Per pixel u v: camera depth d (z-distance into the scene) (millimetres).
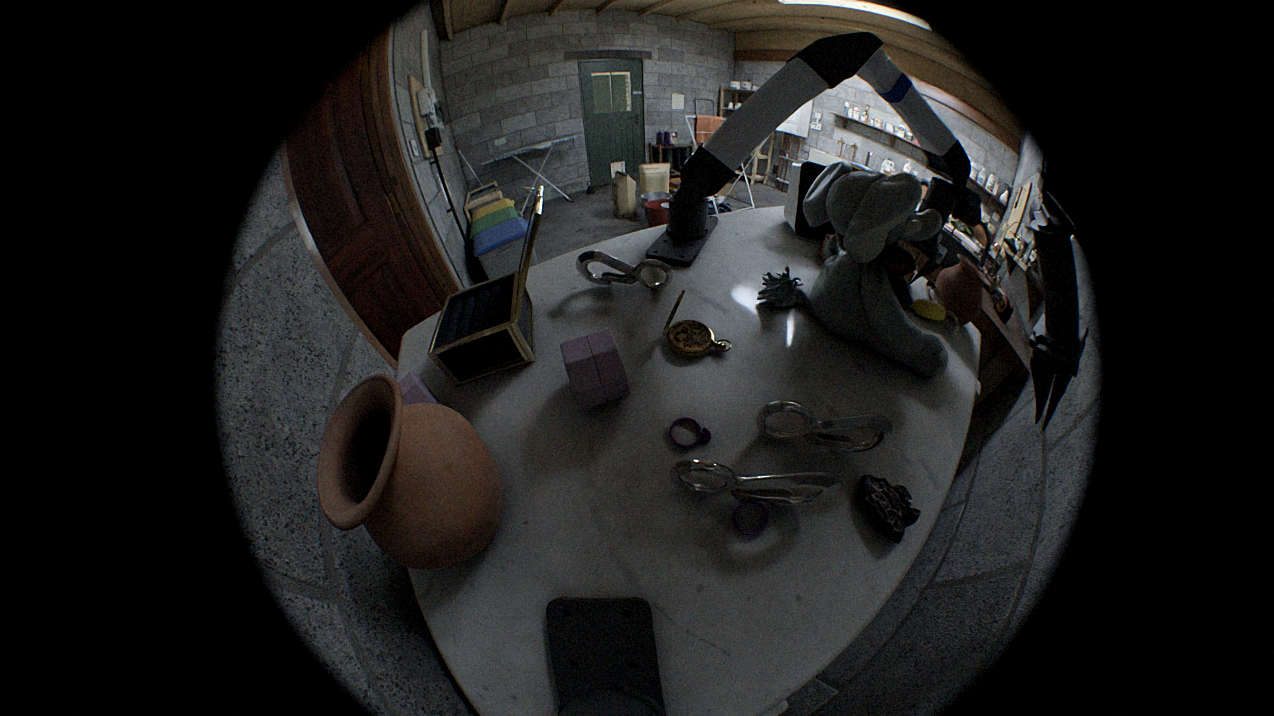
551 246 2163
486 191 2002
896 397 228
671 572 153
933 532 306
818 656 100
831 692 140
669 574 152
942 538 263
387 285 742
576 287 336
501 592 136
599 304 313
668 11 1199
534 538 164
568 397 237
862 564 139
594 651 110
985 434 334
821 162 2231
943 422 204
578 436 214
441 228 910
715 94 2753
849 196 176
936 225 159
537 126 2213
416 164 601
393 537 83
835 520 165
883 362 258
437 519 101
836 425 174
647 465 200
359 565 106
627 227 2326
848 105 1575
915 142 1228
